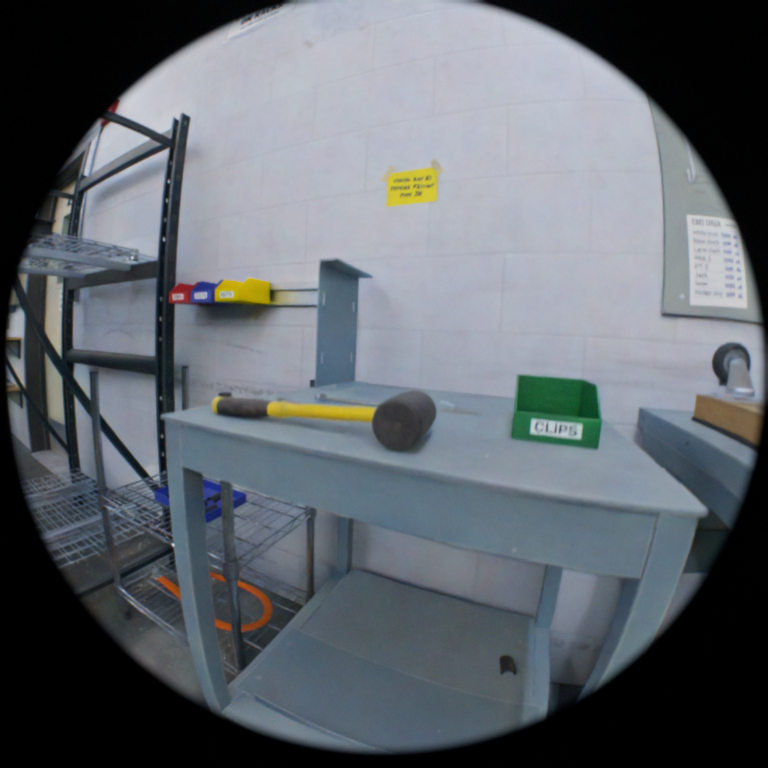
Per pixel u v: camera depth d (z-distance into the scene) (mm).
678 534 228
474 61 811
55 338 2138
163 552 1205
